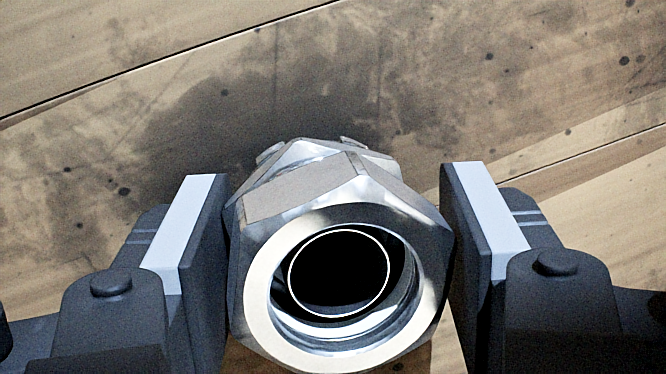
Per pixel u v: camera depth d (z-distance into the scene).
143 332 0.074
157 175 0.126
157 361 0.061
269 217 0.096
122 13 0.114
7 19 0.110
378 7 0.122
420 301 0.106
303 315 0.114
